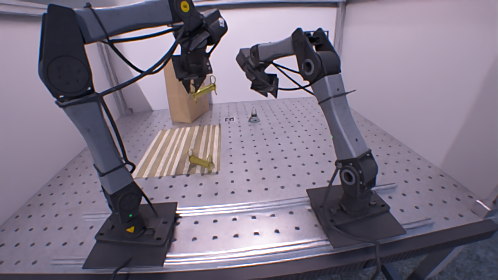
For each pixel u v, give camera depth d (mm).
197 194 605
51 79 241
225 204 538
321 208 482
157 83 1229
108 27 282
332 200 501
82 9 250
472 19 464
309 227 477
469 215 448
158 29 1070
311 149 785
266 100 1333
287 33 1140
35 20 653
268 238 460
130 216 401
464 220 437
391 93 814
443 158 600
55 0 974
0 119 529
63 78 251
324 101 435
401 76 746
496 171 449
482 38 449
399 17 707
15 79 580
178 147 857
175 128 1034
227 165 728
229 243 455
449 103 564
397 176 607
